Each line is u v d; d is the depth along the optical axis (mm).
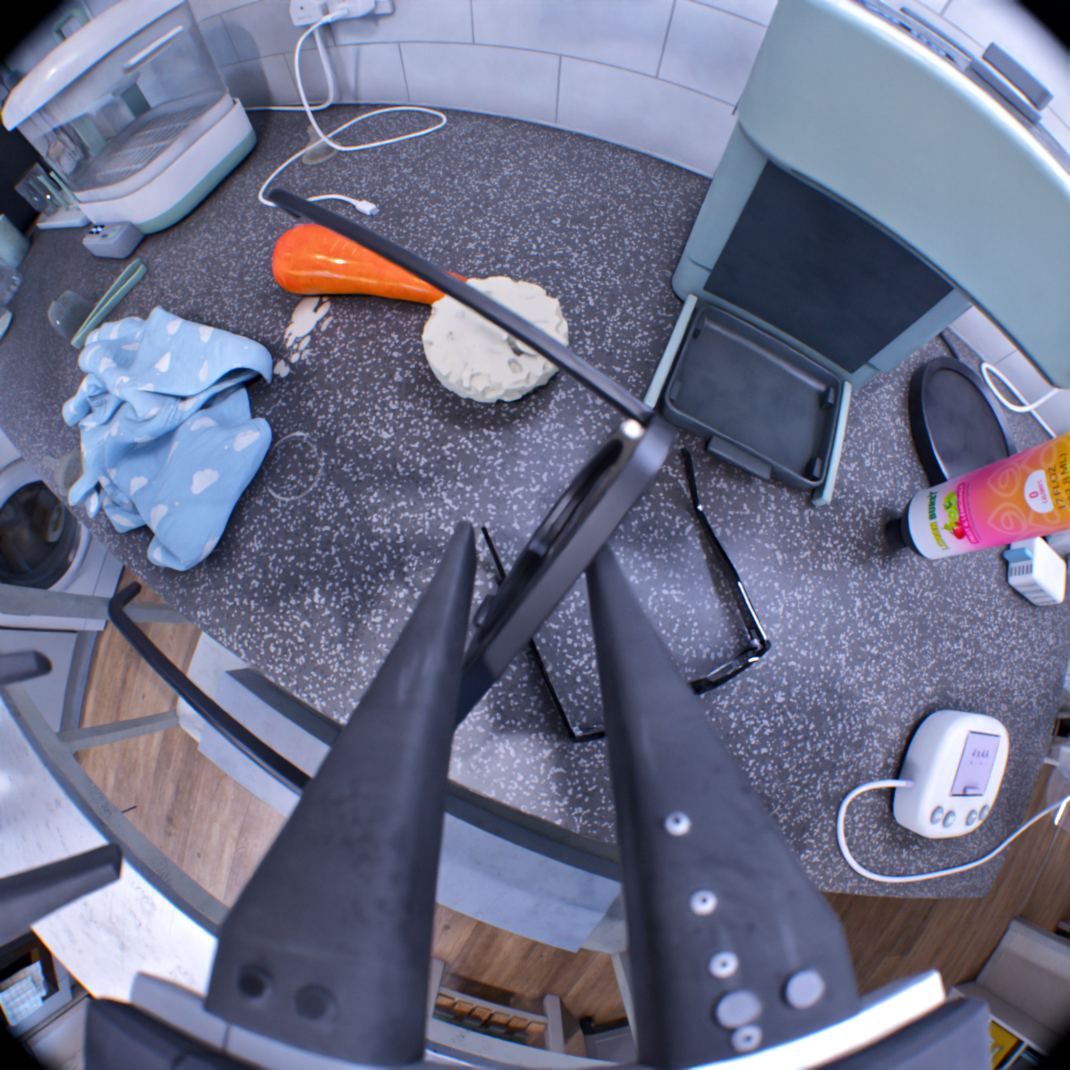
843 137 81
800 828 275
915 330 227
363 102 389
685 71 258
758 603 303
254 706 827
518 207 354
